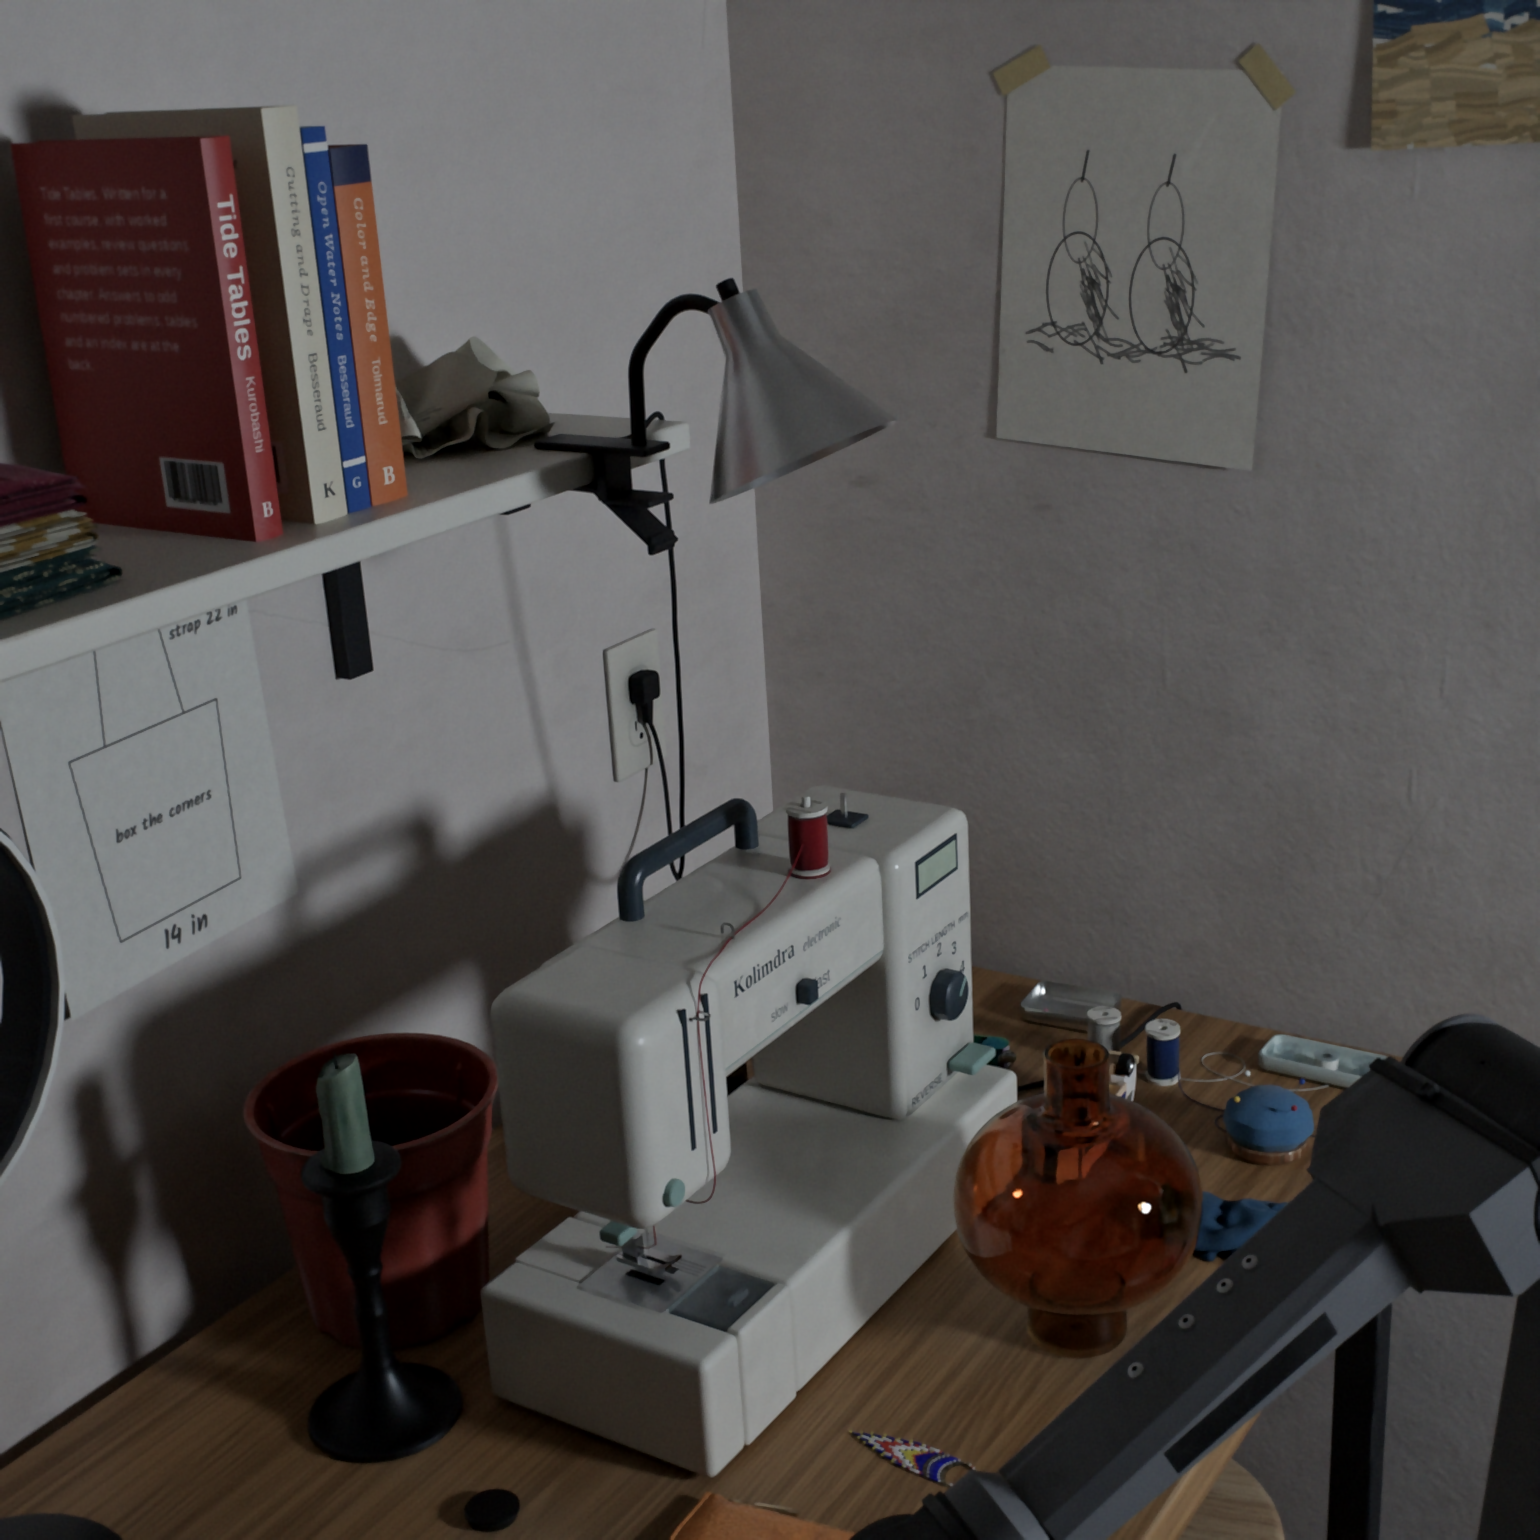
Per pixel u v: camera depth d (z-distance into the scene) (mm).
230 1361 1367
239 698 1380
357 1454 1261
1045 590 1738
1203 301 1585
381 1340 1279
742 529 1857
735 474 1225
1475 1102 732
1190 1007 1789
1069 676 1752
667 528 1350
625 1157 1183
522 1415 1298
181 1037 1380
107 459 1192
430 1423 1283
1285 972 1729
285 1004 1457
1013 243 1655
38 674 1242
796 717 1919
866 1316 1357
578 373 1632
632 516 1340
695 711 1835
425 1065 1443
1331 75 1484
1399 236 1494
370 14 1394
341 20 1373
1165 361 1615
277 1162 1326
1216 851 1729
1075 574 1719
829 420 1214
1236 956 1749
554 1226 1501
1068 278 1639
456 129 1479
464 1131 1335
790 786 1947
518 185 1542
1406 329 1512
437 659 1540
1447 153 1459
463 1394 1321
